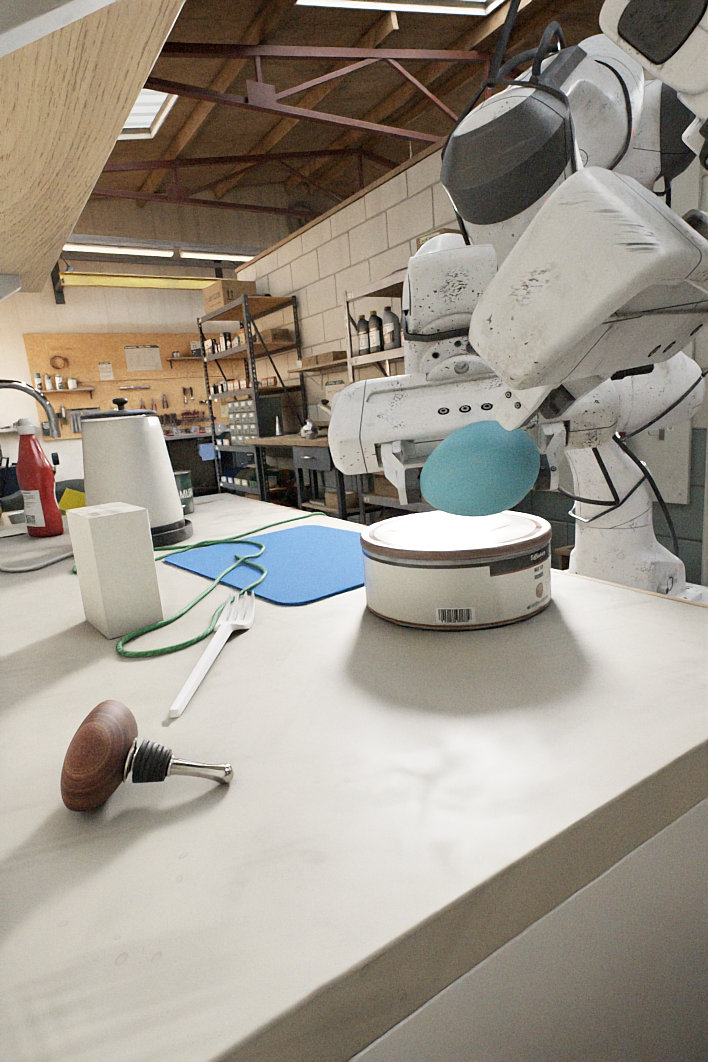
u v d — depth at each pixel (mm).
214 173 7213
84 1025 213
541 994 291
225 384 5330
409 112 6517
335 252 4296
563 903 293
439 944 248
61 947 245
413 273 440
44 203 604
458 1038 262
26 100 414
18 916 263
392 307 3863
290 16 4302
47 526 1151
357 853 282
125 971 232
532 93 428
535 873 277
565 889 291
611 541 905
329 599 652
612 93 571
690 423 2378
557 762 338
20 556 1004
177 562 859
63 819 324
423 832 292
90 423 957
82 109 431
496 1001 273
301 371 4671
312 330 4761
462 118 466
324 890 262
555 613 560
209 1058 199
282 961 230
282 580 726
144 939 245
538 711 392
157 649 537
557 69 487
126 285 6473
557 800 307
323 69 5236
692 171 2215
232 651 531
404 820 301
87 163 519
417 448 437
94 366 7266
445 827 294
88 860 292
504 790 318
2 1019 218
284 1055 213
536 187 440
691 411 887
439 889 258
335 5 4278
